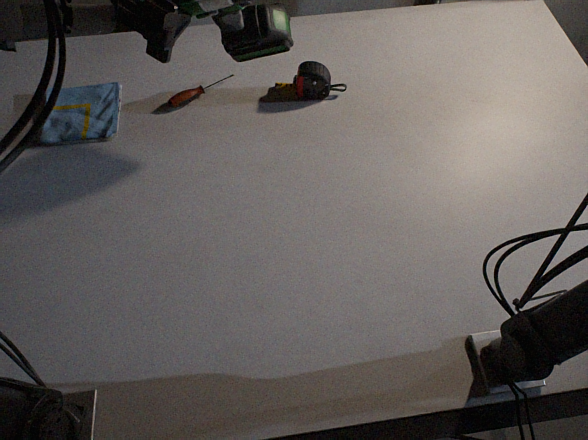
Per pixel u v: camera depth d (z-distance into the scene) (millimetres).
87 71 805
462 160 705
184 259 618
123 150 714
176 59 821
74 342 560
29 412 393
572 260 326
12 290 595
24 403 386
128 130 735
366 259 618
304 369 544
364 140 725
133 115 752
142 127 738
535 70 807
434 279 603
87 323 572
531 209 659
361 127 739
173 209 659
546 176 689
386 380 538
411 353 554
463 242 632
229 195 671
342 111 757
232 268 611
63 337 563
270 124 742
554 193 674
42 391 407
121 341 561
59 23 252
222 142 723
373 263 615
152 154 710
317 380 537
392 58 823
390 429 513
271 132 733
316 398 527
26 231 640
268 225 645
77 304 585
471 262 616
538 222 648
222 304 585
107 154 710
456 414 521
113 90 770
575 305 358
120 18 375
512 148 717
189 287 597
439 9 896
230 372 542
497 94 777
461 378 539
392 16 884
